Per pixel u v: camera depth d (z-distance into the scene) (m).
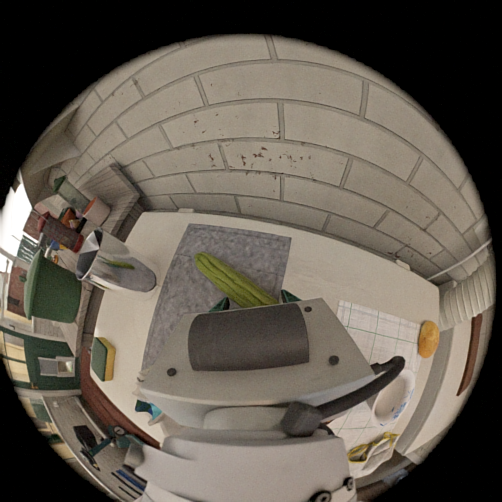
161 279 0.278
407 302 0.185
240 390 0.066
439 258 0.173
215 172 0.280
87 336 0.308
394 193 0.153
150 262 0.256
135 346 0.248
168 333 0.240
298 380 0.065
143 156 0.241
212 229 0.283
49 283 0.172
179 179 0.320
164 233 0.311
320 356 0.075
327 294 0.222
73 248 0.339
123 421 0.918
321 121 0.113
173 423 0.186
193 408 0.066
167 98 0.098
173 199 0.413
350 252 0.233
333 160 0.169
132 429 0.882
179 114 0.138
